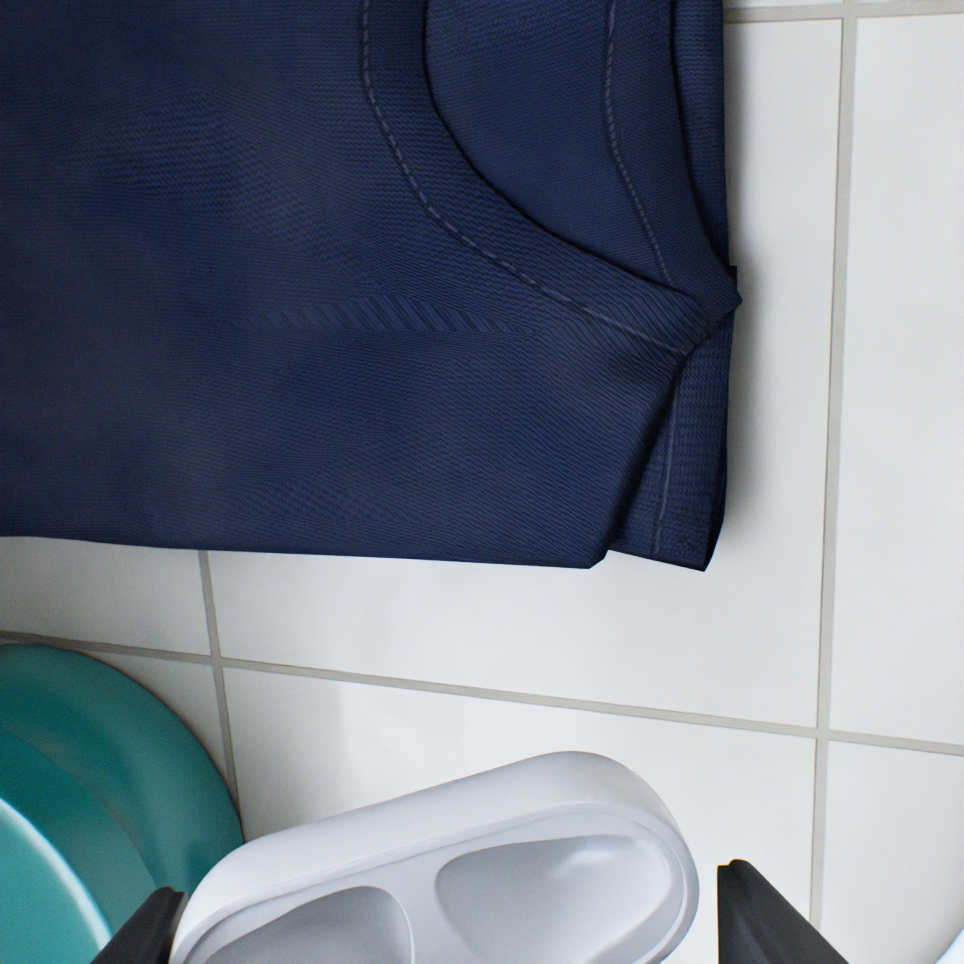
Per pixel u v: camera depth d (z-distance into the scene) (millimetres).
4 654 358
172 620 347
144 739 342
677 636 302
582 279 271
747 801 310
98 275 303
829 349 271
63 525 322
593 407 274
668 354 269
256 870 109
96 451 312
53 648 360
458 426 285
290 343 293
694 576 296
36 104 296
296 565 329
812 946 105
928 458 271
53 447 315
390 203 279
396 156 276
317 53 273
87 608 355
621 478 277
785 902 113
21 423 316
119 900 309
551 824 108
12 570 359
